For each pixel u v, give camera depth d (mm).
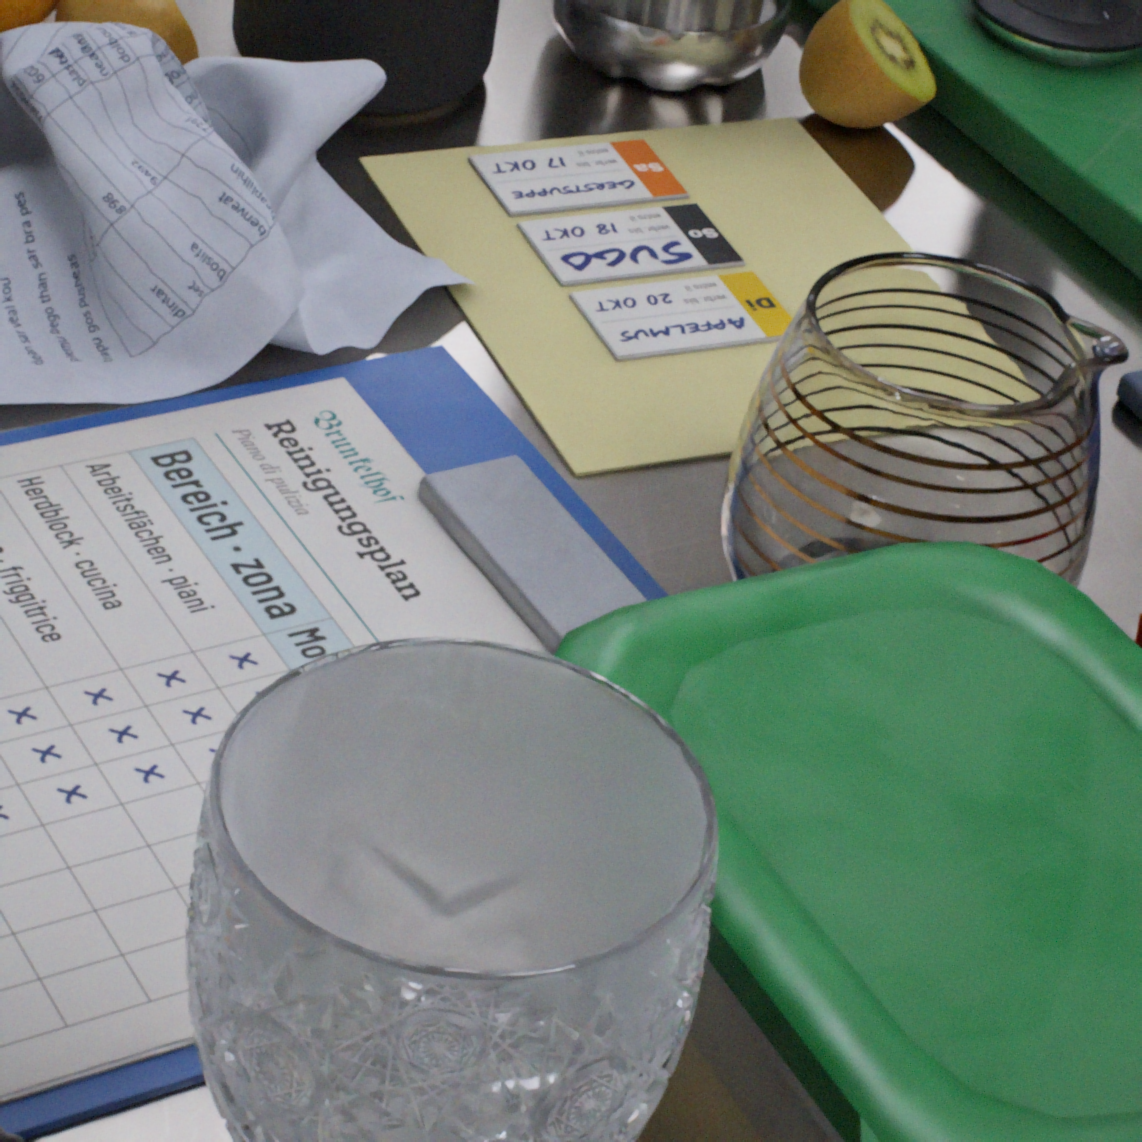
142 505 763
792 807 564
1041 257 929
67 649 713
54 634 717
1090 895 555
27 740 686
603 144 946
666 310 871
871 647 607
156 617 727
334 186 891
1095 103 977
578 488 800
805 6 1050
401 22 925
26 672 705
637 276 886
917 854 558
